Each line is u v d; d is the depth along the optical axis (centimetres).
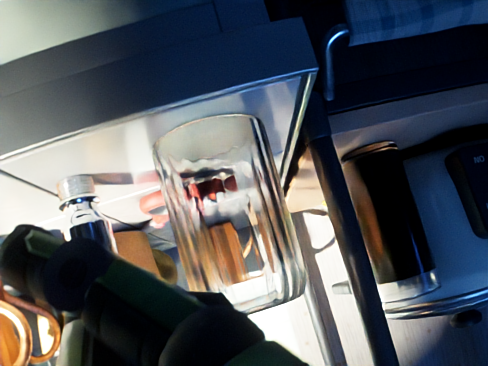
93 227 21.5
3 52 17.1
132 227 41.2
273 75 18.1
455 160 38.4
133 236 40.1
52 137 16.7
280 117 23.5
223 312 7.7
